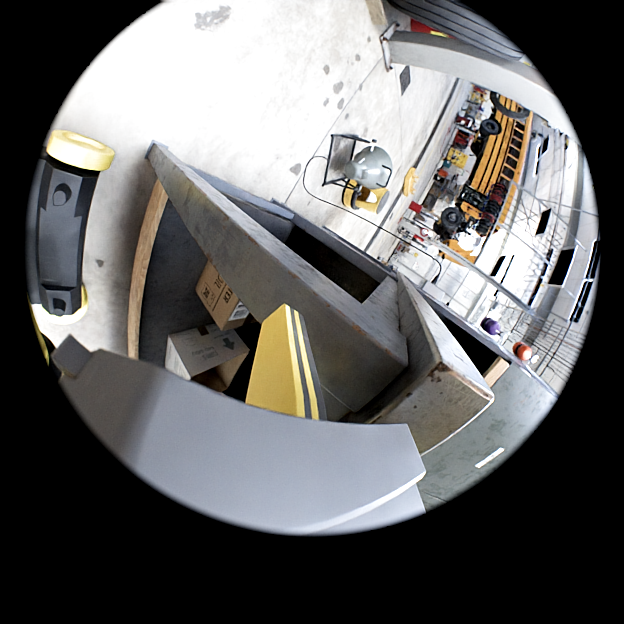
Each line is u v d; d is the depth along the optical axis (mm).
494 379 304
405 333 141
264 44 463
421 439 58
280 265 132
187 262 585
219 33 335
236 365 919
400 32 745
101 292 481
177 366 616
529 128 4596
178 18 213
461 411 53
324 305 113
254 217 736
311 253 939
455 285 10685
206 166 642
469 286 10175
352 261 797
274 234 904
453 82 2844
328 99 885
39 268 166
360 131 1313
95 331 485
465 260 5288
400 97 1456
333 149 1203
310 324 116
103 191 370
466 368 66
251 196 677
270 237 182
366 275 801
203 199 193
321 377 108
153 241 409
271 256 137
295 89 706
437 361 65
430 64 795
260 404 51
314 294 117
